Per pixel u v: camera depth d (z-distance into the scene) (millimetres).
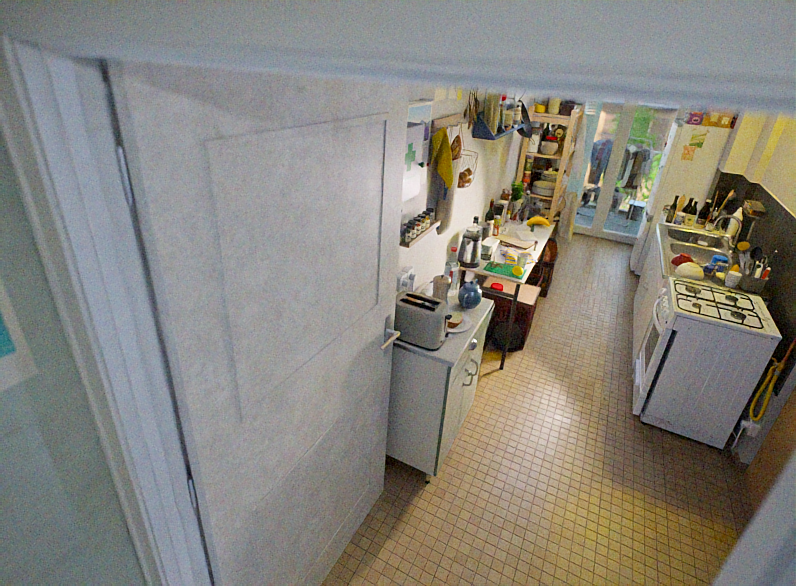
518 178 4282
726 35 246
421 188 2233
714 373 2489
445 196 2397
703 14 247
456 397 2213
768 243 2923
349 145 1224
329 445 1595
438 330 1944
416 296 2060
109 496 1001
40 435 829
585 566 2001
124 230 774
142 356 870
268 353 1143
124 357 823
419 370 2033
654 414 2740
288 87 965
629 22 264
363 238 1427
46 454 848
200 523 1313
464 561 1993
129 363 834
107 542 1027
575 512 2240
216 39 411
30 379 790
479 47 308
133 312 829
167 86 725
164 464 976
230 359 1024
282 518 1429
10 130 643
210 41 415
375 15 333
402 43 332
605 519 2214
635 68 271
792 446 2107
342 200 1264
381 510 2195
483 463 2482
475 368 2511
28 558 867
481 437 2652
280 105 958
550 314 3996
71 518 929
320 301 1298
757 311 2507
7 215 700
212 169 840
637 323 3541
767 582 392
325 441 1559
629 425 2806
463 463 2475
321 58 379
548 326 3812
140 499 965
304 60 387
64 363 837
